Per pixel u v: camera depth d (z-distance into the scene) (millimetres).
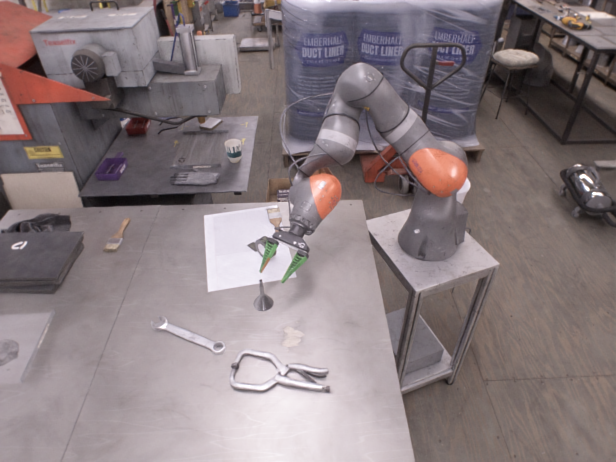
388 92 1382
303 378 1169
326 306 1362
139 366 1207
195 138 2348
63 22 1785
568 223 3214
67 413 1101
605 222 3214
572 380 2224
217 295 1406
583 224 3202
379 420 1074
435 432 2038
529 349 2378
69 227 1692
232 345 1256
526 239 3085
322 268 1492
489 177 3713
